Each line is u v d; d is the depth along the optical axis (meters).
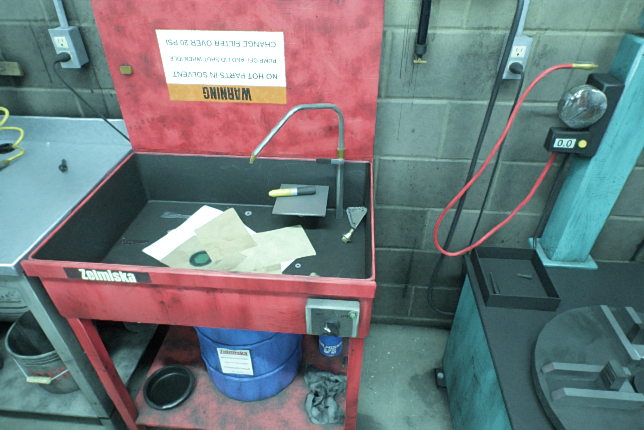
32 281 0.985
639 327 0.971
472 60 1.181
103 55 1.266
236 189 1.412
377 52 1.123
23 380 1.446
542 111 1.250
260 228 1.340
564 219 1.260
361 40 1.109
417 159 1.384
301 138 1.286
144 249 1.252
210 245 1.264
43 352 1.477
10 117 1.380
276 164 1.340
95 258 1.181
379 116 1.305
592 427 0.865
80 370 1.183
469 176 1.213
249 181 1.388
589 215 1.232
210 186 1.414
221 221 1.325
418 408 1.572
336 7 1.070
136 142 1.344
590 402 0.895
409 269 1.680
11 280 0.978
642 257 1.542
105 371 1.196
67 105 1.378
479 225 1.520
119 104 1.359
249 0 1.078
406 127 1.319
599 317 1.092
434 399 1.601
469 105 1.259
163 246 1.264
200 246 1.263
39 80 1.333
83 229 1.121
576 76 1.182
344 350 1.606
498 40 1.144
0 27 1.242
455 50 1.169
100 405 1.294
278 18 1.097
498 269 1.327
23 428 1.512
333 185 1.368
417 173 1.414
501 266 1.338
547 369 0.953
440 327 1.876
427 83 1.231
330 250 1.250
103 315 1.028
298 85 1.193
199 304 0.970
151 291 0.958
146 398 1.400
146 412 1.406
